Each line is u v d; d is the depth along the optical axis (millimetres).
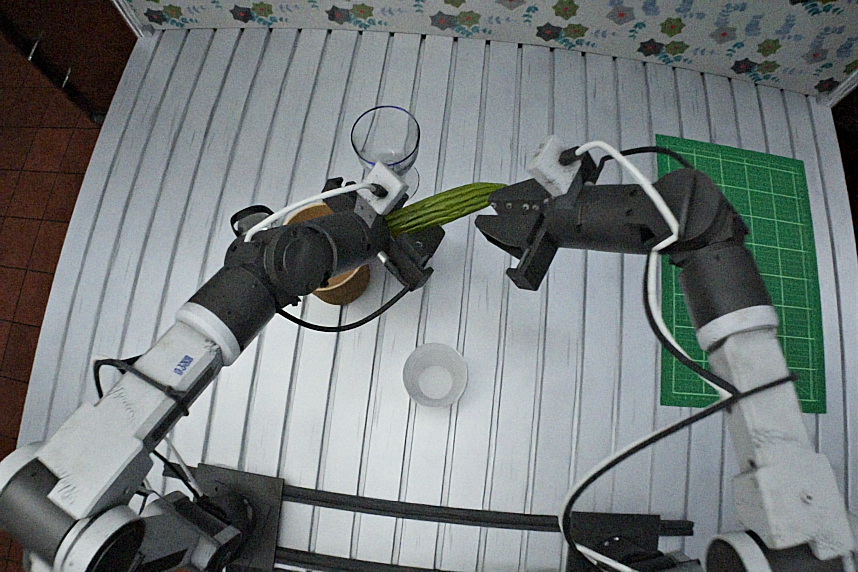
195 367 341
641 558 534
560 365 732
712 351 338
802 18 698
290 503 681
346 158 823
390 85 861
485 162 819
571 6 781
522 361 734
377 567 640
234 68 877
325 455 711
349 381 728
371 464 697
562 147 409
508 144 828
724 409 320
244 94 861
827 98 843
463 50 881
